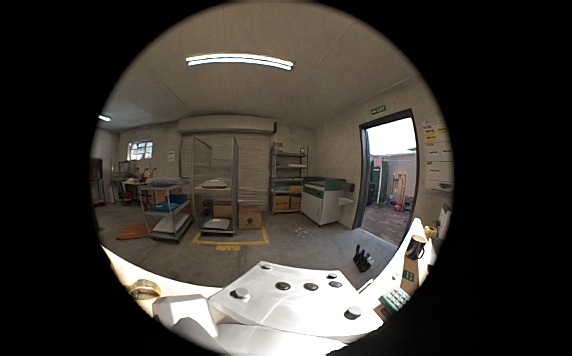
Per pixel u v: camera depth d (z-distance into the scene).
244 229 1.730
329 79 1.018
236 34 0.429
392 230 1.144
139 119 1.272
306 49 0.615
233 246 1.237
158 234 0.865
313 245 1.297
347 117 1.661
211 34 0.357
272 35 0.476
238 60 0.763
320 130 2.635
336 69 0.798
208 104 1.710
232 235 1.432
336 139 2.077
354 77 0.815
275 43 0.579
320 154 2.717
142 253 0.530
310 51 0.632
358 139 1.498
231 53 0.657
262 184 2.674
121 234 0.503
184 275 0.577
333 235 1.488
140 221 1.058
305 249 1.225
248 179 2.584
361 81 0.828
